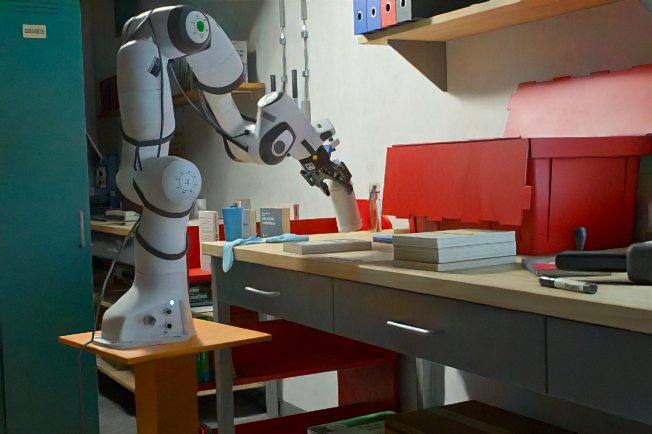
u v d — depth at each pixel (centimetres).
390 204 238.2
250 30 423.5
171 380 195.1
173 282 194.2
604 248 210.4
